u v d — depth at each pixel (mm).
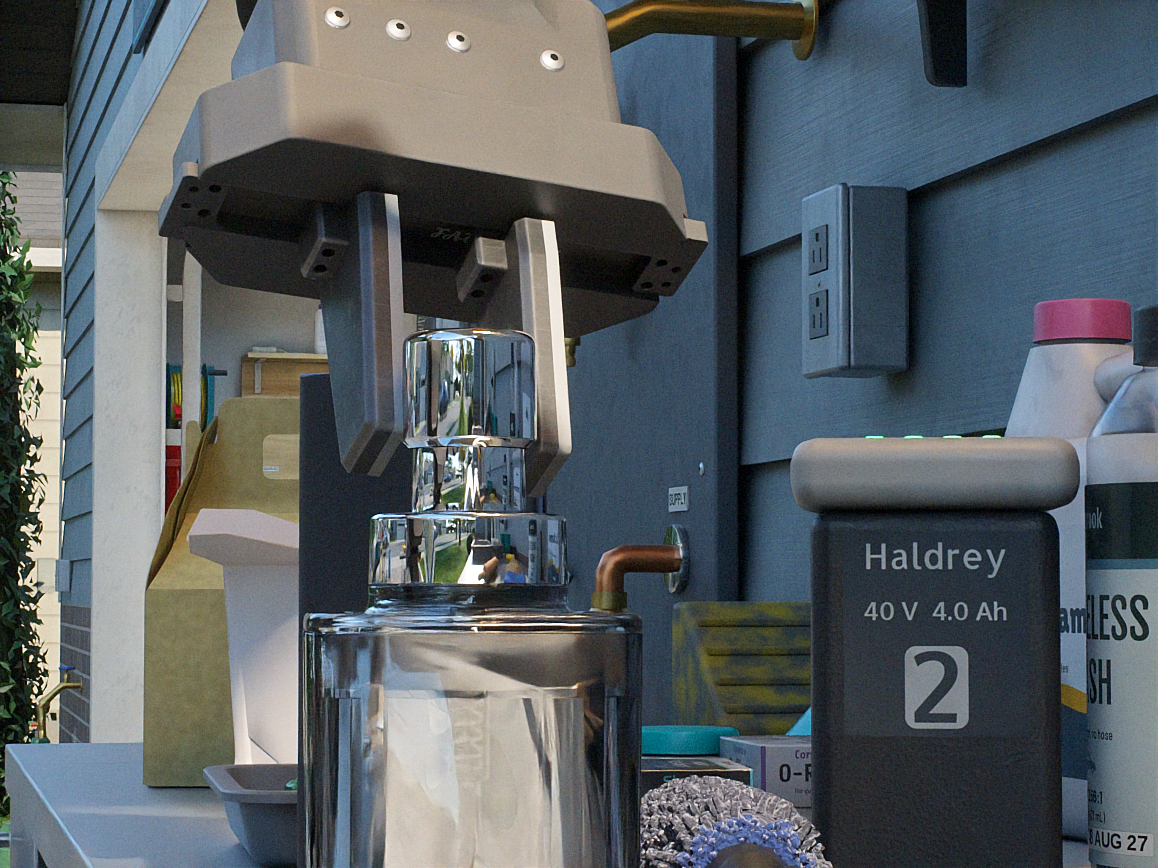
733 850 703
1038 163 1493
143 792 1386
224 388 10186
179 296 8513
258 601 1242
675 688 1678
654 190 631
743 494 2003
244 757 1249
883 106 1714
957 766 828
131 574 8325
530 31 649
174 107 6577
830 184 1802
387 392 589
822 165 1822
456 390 574
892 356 1643
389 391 589
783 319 1911
